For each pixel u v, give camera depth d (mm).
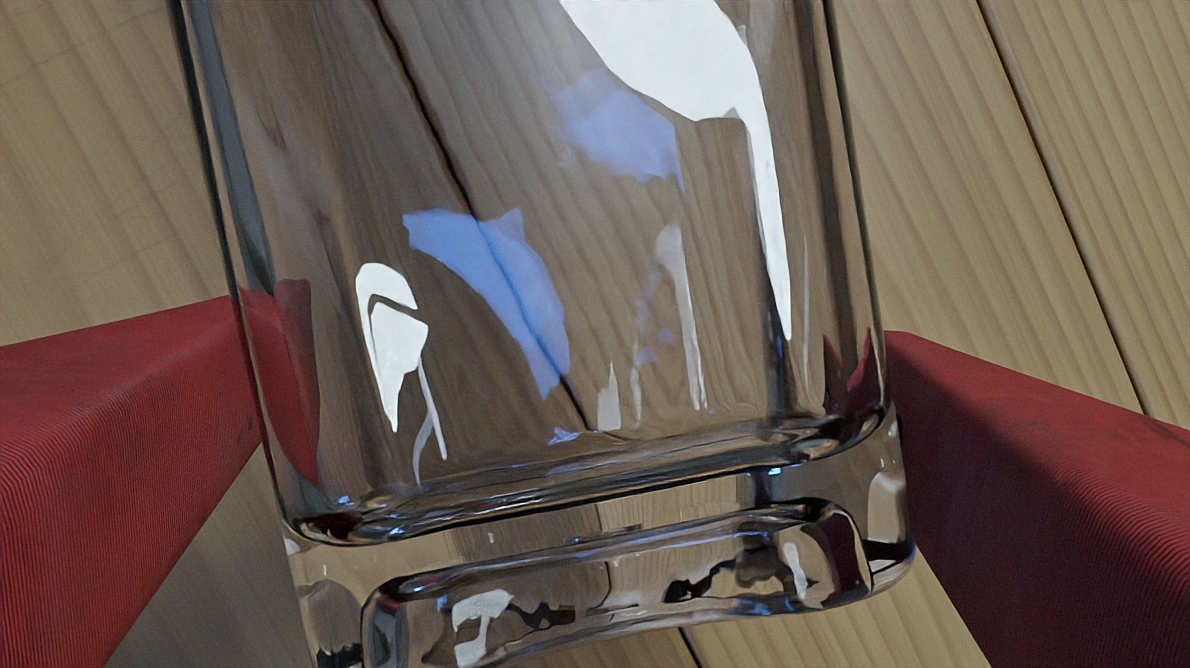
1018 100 279
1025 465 71
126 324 85
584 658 275
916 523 90
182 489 79
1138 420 77
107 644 67
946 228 277
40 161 242
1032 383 87
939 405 86
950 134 274
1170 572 54
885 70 270
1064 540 64
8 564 54
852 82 269
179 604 257
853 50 268
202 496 83
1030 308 283
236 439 92
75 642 62
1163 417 293
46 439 59
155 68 243
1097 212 283
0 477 54
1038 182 280
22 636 56
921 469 90
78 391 66
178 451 77
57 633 60
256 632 261
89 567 63
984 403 80
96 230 245
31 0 238
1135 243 286
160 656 258
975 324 281
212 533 257
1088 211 283
